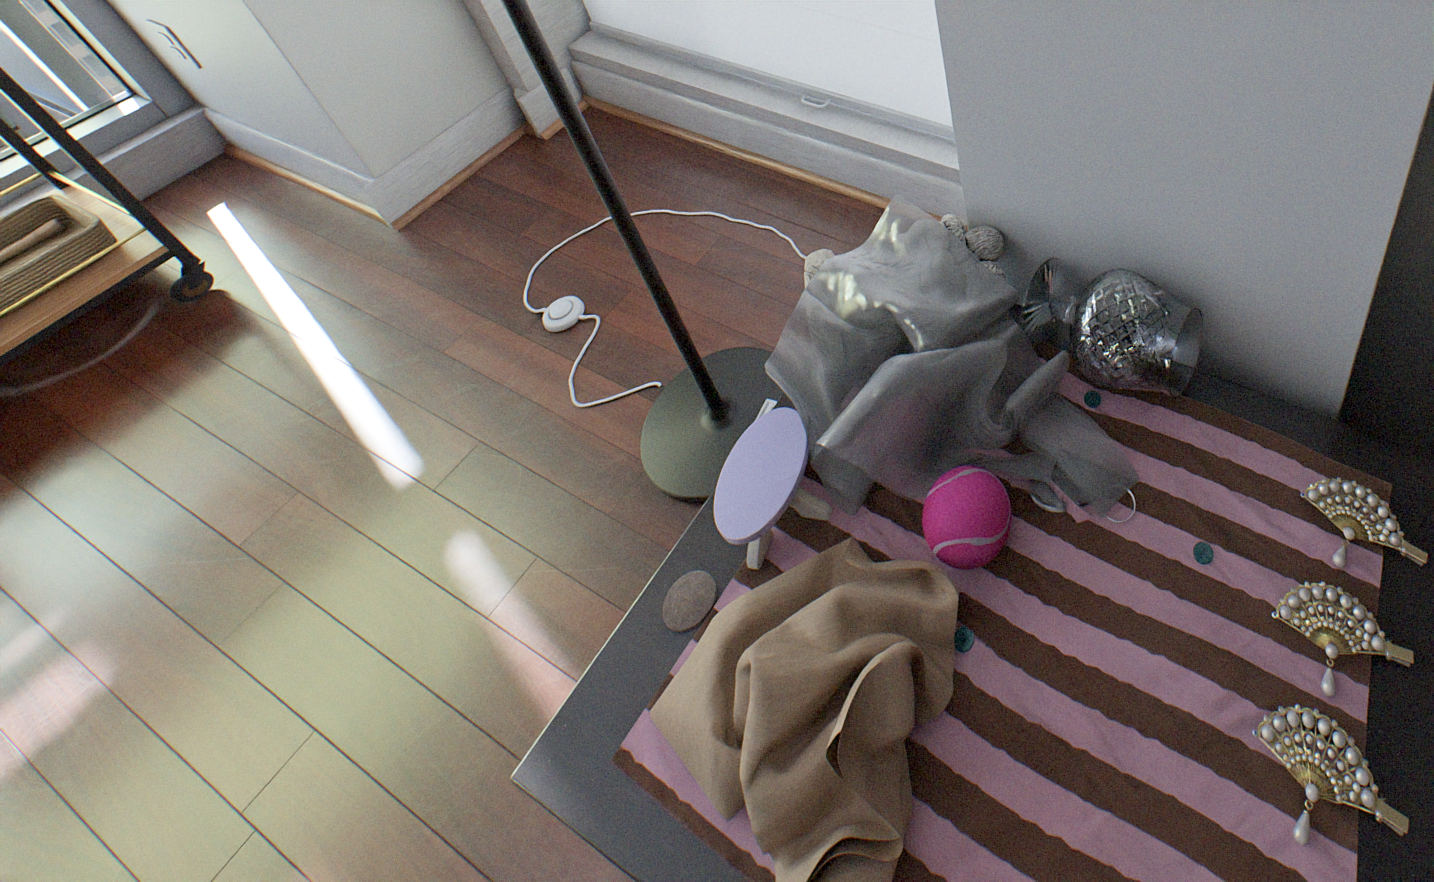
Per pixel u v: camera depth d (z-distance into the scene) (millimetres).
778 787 503
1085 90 666
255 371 1553
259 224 1848
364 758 1093
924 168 1694
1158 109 644
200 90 1943
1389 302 1004
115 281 1576
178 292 1660
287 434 1450
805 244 1718
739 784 522
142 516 1358
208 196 1928
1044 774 538
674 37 1947
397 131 1793
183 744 1120
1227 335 761
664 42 1974
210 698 1158
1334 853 505
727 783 521
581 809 541
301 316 1644
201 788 1083
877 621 585
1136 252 750
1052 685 574
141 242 1634
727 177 1883
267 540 1314
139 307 1688
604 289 1653
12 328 1492
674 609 622
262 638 1209
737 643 575
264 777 1087
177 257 1647
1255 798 525
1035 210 779
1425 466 677
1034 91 691
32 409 1525
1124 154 687
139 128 1934
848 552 614
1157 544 641
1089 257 784
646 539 1276
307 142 1827
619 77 2008
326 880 1007
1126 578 623
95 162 1515
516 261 1722
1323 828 513
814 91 1809
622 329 1577
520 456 1391
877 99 1746
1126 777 535
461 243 1769
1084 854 509
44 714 1157
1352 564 621
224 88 1857
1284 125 601
